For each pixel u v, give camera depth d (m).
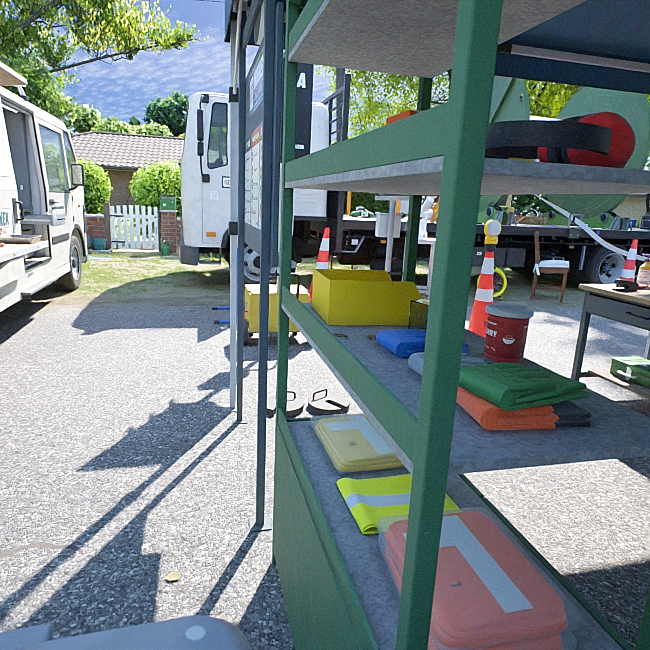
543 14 0.915
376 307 1.221
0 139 3.633
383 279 1.426
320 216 6.541
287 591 1.391
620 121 0.615
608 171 0.538
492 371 0.700
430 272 6.781
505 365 0.733
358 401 0.767
